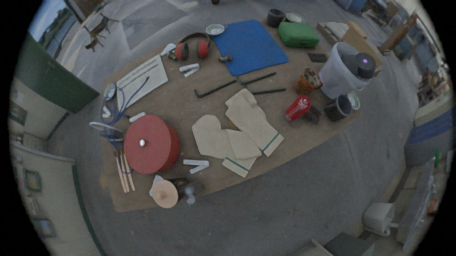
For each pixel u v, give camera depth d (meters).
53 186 0.516
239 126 0.492
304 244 0.918
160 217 1.031
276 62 0.572
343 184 1.072
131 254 0.844
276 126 0.499
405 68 1.693
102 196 1.046
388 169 1.043
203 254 0.925
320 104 0.521
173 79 0.562
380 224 0.566
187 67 0.560
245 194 1.101
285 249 0.920
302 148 0.474
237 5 1.823
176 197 0.307
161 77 0.558
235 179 0.452
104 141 0.490
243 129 0.484
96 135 1.256
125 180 0.441
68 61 1.907
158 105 0.530
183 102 0.530
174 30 1.665
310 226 0.977
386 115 1.265
